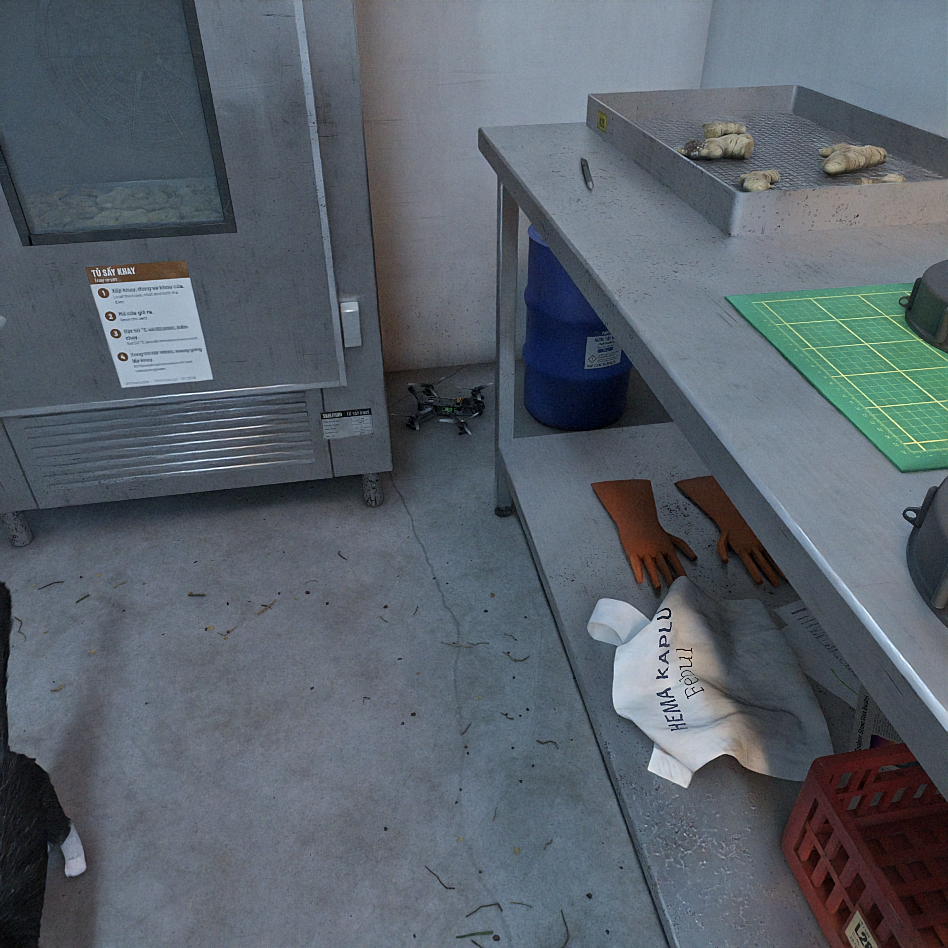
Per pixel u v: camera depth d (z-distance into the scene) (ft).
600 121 4.306
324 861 3.876
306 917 3.662
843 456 1.816
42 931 3.622
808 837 3.000
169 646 5.015
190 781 4.238
